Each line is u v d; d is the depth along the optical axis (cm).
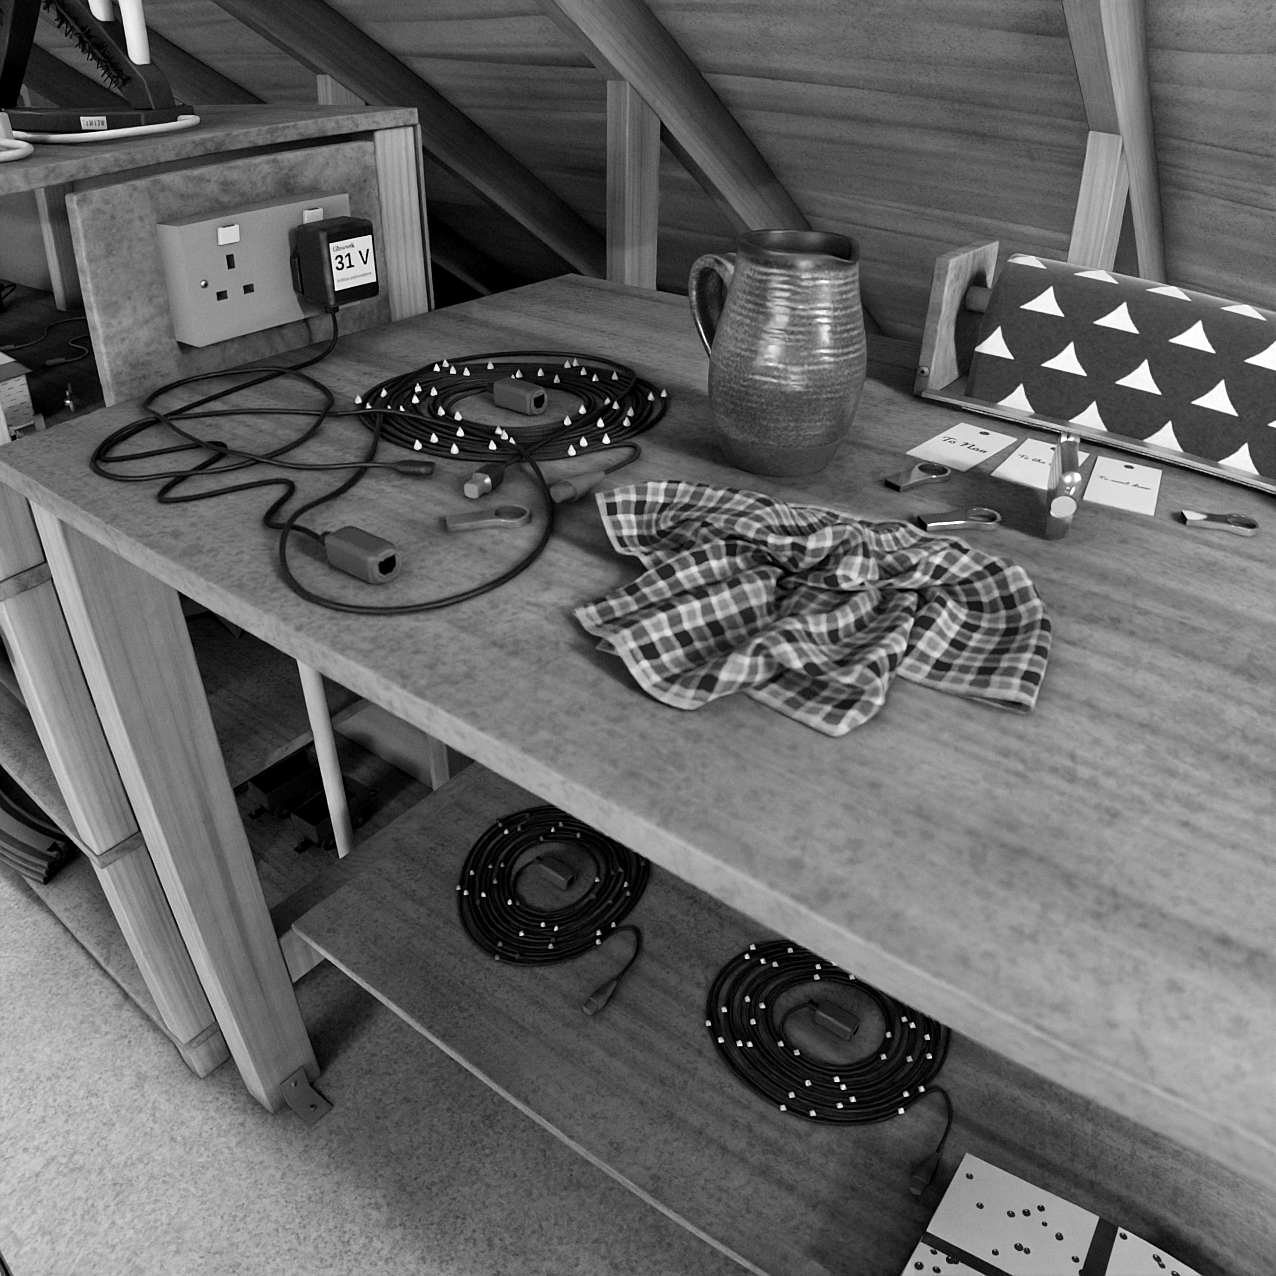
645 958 89.1
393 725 131.4
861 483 57.2
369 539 46.4
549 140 170.2
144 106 73.4
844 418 55.7
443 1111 100.6
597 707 38.5
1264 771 35.7
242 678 104.8
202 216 65.8
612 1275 86.2
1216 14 78.6
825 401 54.1
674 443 62.0
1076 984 27.7
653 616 41.3
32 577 69.2
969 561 43.7
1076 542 51.4
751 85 126.2
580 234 208.5
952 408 68.3
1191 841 32.7
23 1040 103.6
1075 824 33.4
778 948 89.9
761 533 44.5
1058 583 47.6
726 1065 80.0
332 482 56.0
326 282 69.3
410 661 41.0
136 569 66.4
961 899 30.5
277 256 69.9
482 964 88.2
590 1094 77.6
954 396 67.8
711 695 38.2
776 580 46.4
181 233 63.2
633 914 93.3
